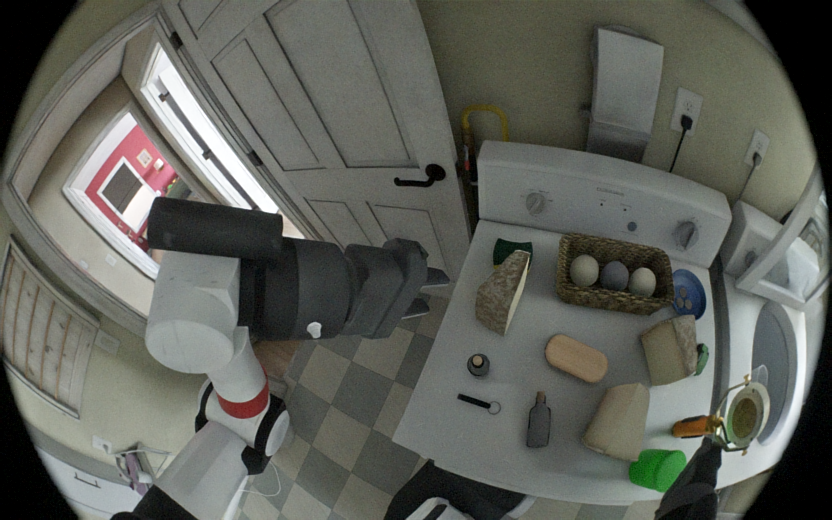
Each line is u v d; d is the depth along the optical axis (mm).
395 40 437
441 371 484
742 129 183
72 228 810
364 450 1181
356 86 581
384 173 841
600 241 442
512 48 446
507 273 424
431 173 736
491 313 438
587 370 359
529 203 543
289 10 402
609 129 431
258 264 159
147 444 580
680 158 403
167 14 347
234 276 151
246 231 144
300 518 960
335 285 195
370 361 1481
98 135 858
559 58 412
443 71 573
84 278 412
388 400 1321
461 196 800
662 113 356
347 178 940
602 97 384
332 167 915
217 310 132
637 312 397
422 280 247
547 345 412
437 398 456
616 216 463
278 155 974
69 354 294
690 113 294
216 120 900
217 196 2195
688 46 175
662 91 315
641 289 379
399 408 1280
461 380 463
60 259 289
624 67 300
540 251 562
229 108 791
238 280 158
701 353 273
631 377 348
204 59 571
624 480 239
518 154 529
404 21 390
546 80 476
